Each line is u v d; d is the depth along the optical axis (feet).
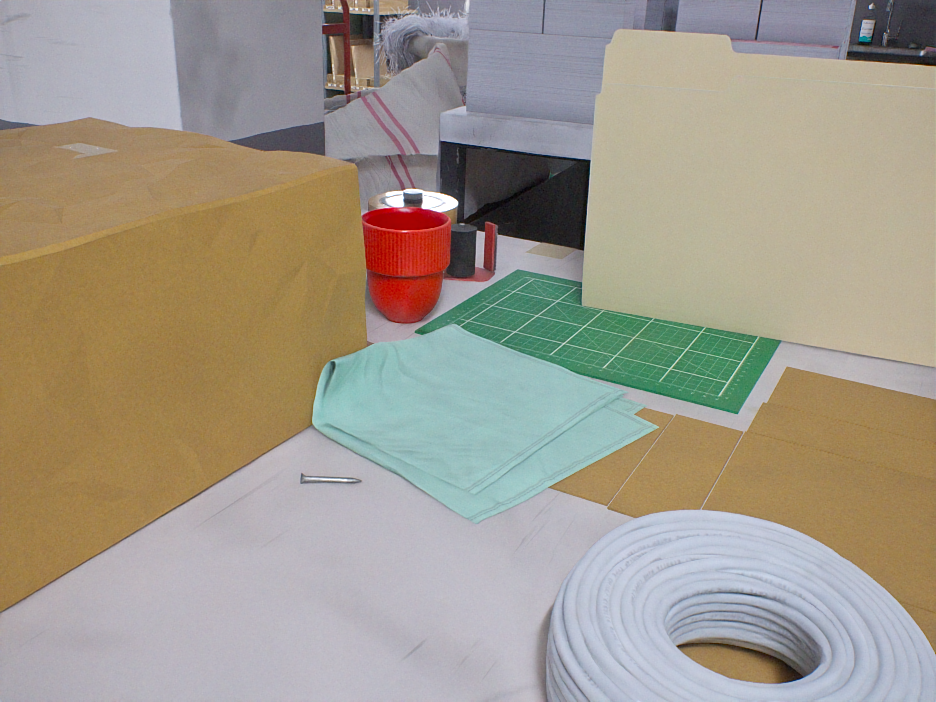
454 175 5.773
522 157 7.198
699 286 2.763
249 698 1.359
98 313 1.549
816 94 2.431
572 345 2.651
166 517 1.786
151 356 1.665
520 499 1.881
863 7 17.275
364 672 1.417
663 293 2.819
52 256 1.445
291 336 2.006
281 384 2.017
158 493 1.758
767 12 5.312
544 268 3.343
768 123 2.502
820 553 1.437
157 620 1.510
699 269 2.741
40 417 1.483
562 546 1.744
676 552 1.439
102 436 1.611
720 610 1.407
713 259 2.712
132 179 1.856
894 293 2.557
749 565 1.406
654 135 2.624
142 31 5.119
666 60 2.601
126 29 5.174
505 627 1.525
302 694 1.370
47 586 1.581
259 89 5.728
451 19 13.325
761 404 2.351
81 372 1.543
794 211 2.571
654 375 2.475
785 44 5.147
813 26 5.236
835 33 5.202
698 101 2.542
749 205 2.609
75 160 1.965
